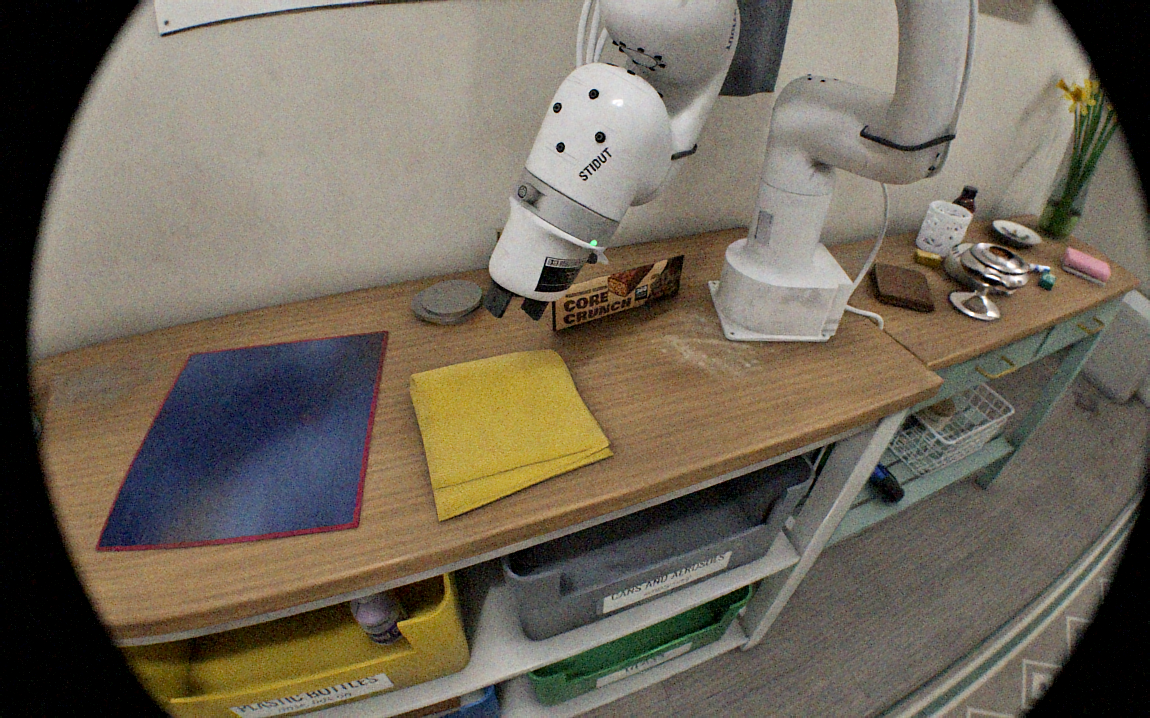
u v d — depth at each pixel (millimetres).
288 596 345
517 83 583
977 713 898
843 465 653
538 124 622
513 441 448
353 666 527
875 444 608
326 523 385
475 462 428
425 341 576
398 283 673
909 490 1159
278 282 616
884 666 1009
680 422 486
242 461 429
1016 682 936
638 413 494
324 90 511
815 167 497
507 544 405
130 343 557
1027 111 945
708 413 497
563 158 303
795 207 513
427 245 664
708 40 301
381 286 667
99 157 448
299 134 527
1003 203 1107
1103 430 1561
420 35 514
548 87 599
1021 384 1759
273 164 534
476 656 655
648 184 346
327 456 439
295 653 630
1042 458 1471
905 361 568
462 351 563
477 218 668
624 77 292
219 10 422
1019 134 979
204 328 585
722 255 759
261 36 456
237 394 495
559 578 551
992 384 1757
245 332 581
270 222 570
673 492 495
